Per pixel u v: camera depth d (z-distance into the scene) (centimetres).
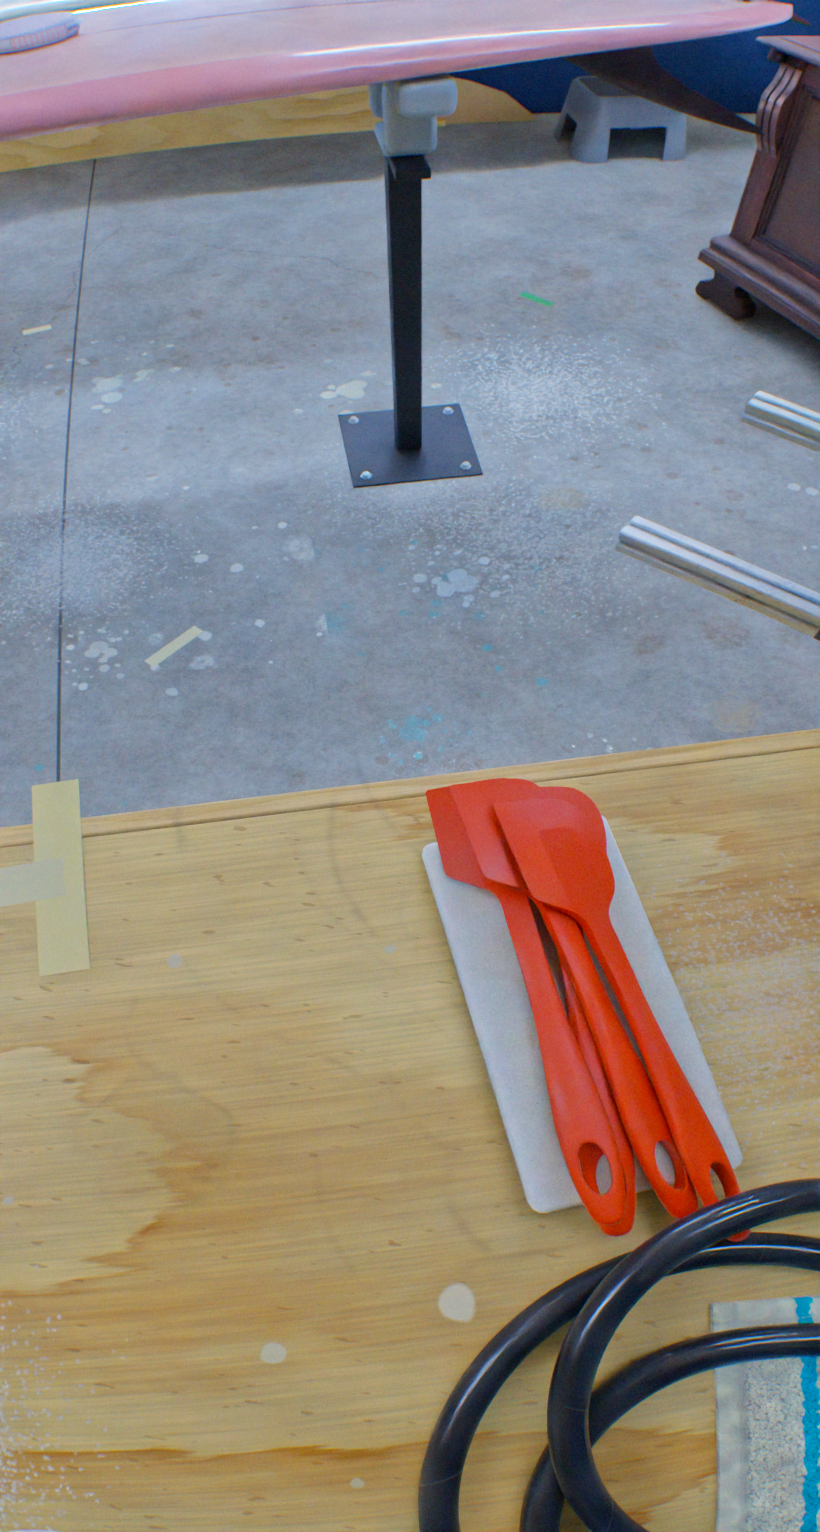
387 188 123.1
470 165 241.5
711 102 113.9
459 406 185.7
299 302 206.2
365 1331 33.5
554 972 39.2
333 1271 34.6
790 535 168.4
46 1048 39.1
